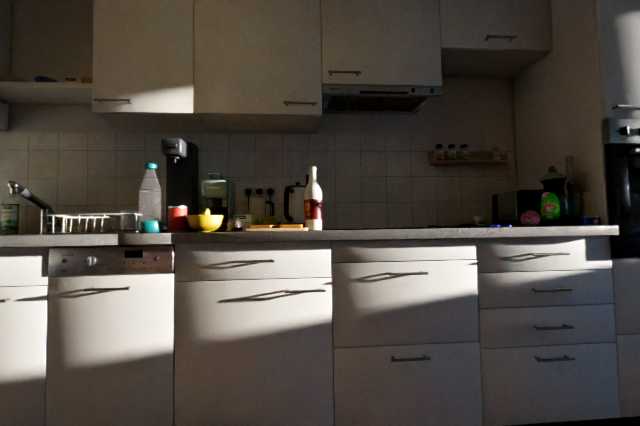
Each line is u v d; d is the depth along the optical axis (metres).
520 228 1.350
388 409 1.309
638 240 1.413
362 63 1.628
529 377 1.363
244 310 1.281
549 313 1.383
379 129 1.960
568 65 1.627
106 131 1.830
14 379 1.201
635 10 1.484
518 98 1.984
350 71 1.583
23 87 1.589
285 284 1.298
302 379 1.287
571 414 1.371
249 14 1.593
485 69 1.913
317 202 1.455
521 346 1.376
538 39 1.713
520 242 1.387
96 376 1.225
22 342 1.209
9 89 1.609
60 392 1.212
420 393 1.322
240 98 1.570
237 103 1.568
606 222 1.446
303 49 1.607
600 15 1.468
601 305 1.404
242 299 1.282
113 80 1.525
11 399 1.198
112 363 1.232
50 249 1.229
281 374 1.281
